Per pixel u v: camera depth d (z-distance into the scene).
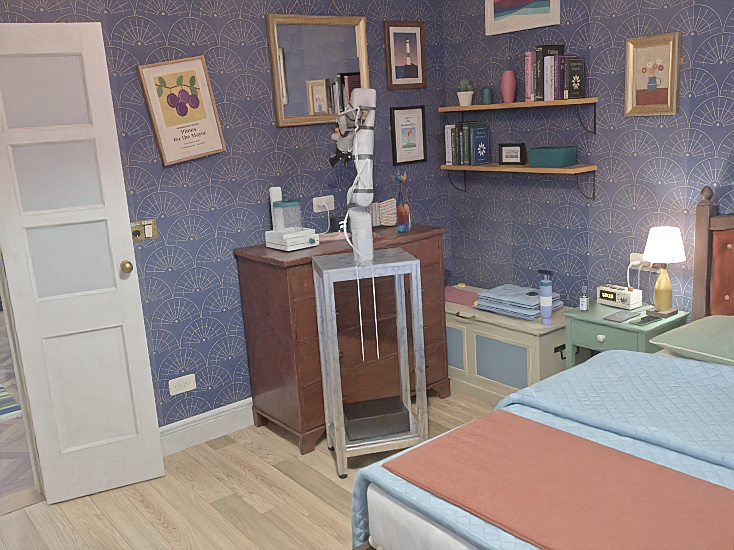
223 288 3.741
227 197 3.683
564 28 3.738
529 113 4.014
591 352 3.988
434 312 3.991
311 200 3.998
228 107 3.619
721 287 3.233
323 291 3.137
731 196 3.227
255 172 3.762
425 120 4.428
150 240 3.467
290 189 3.906
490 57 4.159
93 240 3.133
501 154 4.103
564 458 2.093
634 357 2.720
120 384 3.284
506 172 4.225
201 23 3.475
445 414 3.916
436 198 4.575
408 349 3.907
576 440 2.199
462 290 4.486
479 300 4.045
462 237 4.617
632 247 3.663
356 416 3.362
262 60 3.698
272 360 3.642
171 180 3.490
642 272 3.646
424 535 1.932
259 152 3.760
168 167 3.472
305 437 3.552
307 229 3.666
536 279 4.198
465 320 4.052
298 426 3.555
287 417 3.629
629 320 3.373
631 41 3.426
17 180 2.979
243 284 3.739
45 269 3.081
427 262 3.906
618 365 2.704
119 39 3.254
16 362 3.220
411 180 4.426
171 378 3.634
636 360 2.702
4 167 2.940
